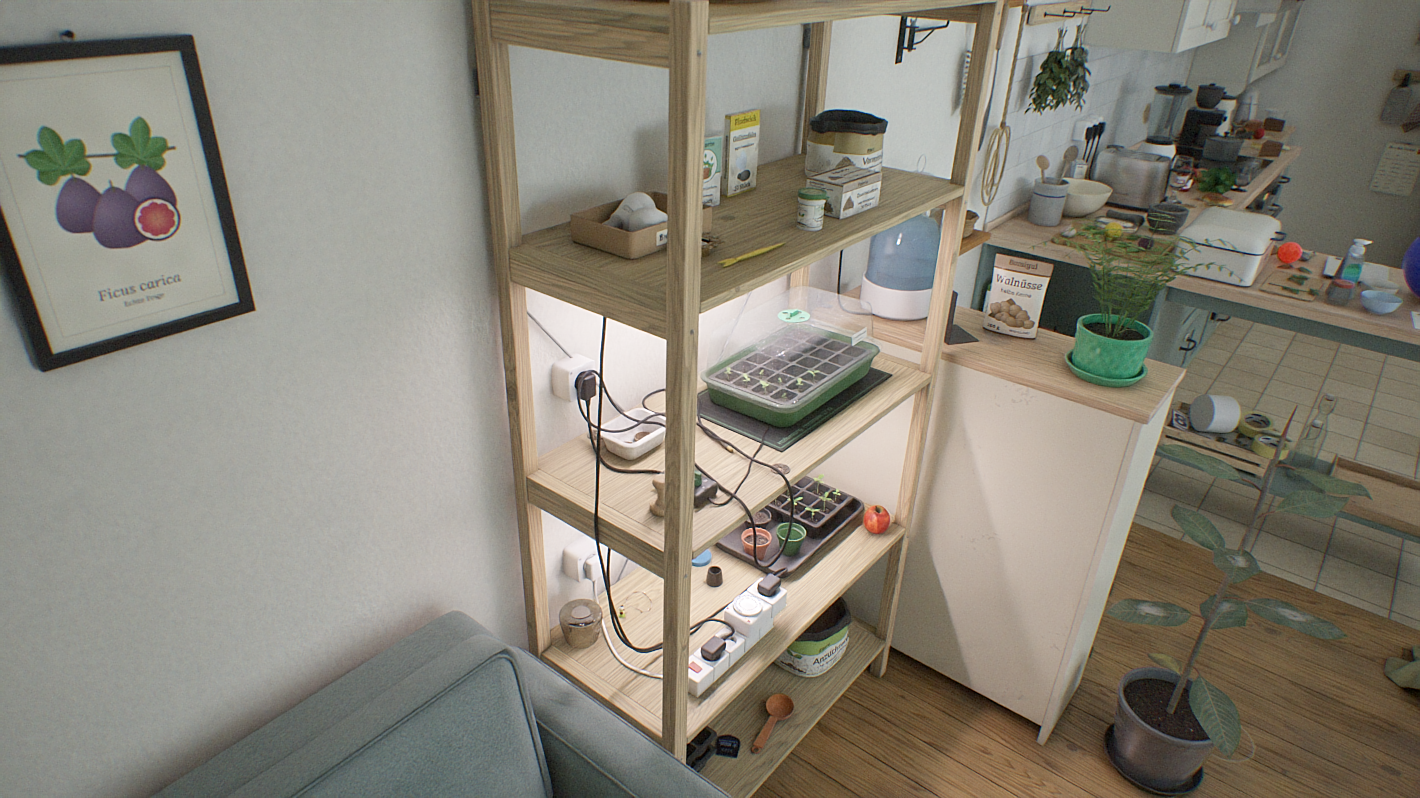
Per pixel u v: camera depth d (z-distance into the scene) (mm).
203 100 1011
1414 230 5194
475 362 1488
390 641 1544
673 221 1145
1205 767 2230
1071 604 2073
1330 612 2755
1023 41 2860
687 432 1293
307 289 1209
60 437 1030
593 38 1125
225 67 1038
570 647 1819
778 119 1941
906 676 2472
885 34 2176
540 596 1745
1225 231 2695
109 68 936
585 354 1697
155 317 1055
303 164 1149
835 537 2169
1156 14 3110
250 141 1088
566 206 1534
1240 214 2852
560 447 1688
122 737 1212
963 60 2562
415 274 1338
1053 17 2921
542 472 1610
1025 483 2035
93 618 1128
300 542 1333
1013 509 2080
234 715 1342
